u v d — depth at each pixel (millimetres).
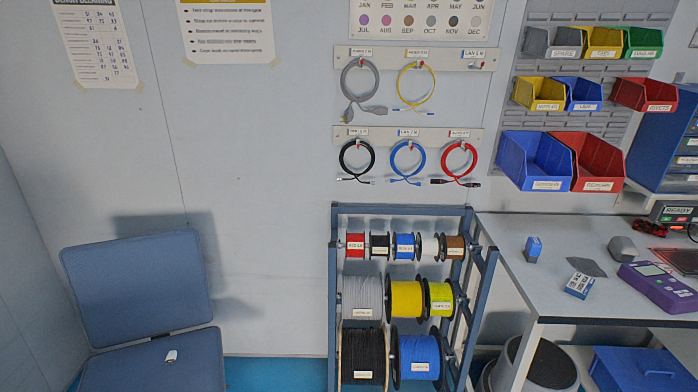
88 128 1363
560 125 1336
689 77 1269
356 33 1203
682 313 1020
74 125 1358
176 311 1429
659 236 1359
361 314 1411
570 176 1166
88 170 1441
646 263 1141
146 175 1450
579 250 1272
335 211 1453
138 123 1353
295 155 1406
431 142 1364
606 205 1499
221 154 1406
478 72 1262
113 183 1467
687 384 1492
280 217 1535
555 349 1521
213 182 1462
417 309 1429
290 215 1530
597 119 1333
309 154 1404
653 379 1506
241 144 1387
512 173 1261
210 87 1291
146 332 1425
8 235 1433
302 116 1336
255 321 1813
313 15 1184
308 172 1439
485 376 1628
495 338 1856
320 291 1722
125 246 1280
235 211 1523
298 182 1459
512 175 1260
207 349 1406
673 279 1070
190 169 1436
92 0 1170
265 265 1653
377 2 1162
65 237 1587
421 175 1442
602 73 1260
